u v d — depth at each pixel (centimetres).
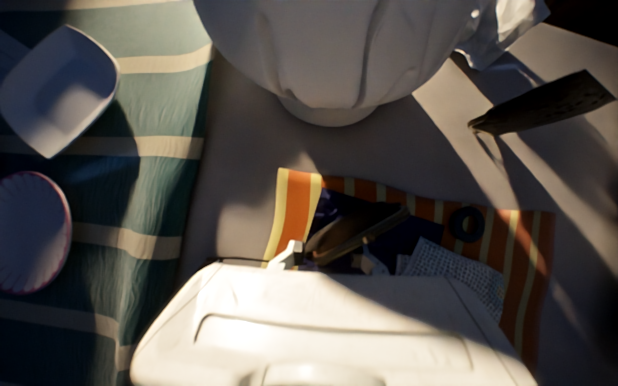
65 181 24.3
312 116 22.4
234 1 10.0
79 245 23.7
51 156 21.9
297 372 5.6
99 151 24.5
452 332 7.4
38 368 22.8
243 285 10.4
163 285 21.6
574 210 24.0
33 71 23.6
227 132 25.0
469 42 25.1
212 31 12.3
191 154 23.2
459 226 22.6
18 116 23.0
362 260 14.4
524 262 23.6
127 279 20.7
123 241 23.3
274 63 12.9
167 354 6.3
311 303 9.3
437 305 8.6
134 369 5.8
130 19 25.6
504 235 23.8
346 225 16.2
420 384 5.8
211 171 24.7
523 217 23.9
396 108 25.0
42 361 22.9
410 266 21.7
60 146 23.1
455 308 8.4
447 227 23.9
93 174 24.3
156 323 7.6
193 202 24.5
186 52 24.7
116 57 25.3
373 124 24.9
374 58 11.1
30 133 22.7
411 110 25.0
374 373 6.2
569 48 25.5
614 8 33.0
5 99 22.8
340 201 24.1
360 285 10.3
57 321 23.2
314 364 5.7
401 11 9.0
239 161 24.7
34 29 25.7
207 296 9.6
